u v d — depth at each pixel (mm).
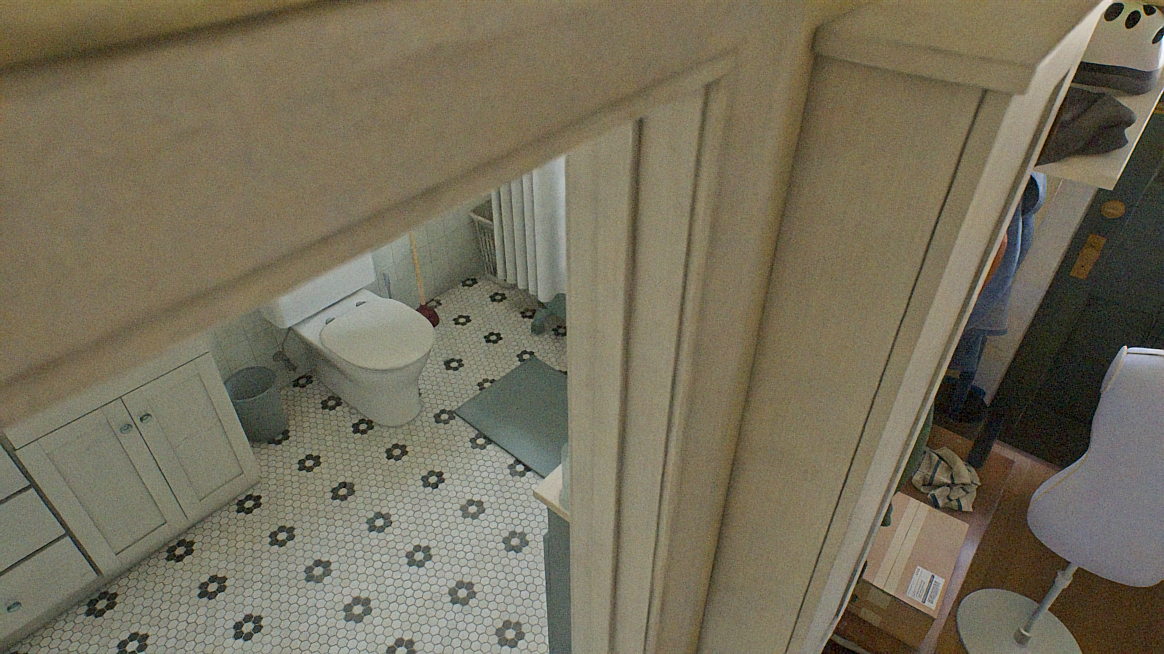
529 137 337
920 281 632
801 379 771
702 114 486
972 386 2796
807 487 845
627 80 379
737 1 435
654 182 538
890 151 592
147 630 2293
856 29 564
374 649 2239
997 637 2266
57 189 192
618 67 367
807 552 900
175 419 2319
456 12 265
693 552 877
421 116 278
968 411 2536
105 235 206
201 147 217
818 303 710
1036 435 2823
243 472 2615
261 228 244
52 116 180
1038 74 504
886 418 726
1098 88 1262
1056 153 1001
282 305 2789
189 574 2452
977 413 2495
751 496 919
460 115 294
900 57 542
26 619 2192
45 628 2303
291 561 2490
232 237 237
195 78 203
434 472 2808
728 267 597
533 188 2599
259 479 2781
